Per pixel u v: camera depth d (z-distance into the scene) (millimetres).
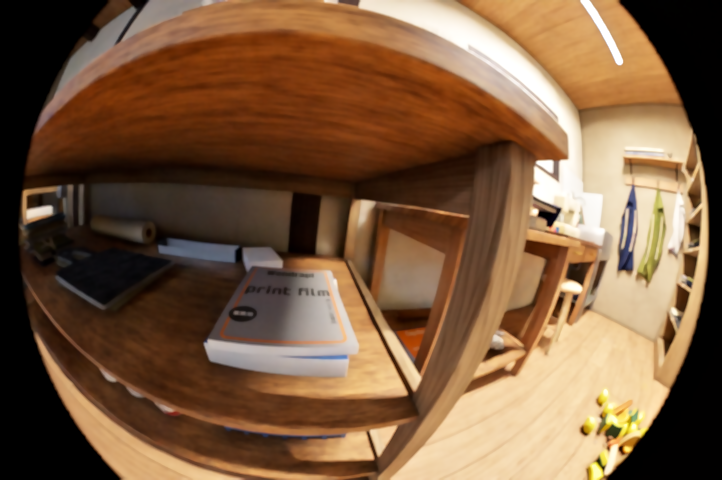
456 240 393
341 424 171
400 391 234
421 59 72
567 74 912
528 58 984
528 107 92
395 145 225
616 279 953
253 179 724
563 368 597
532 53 953
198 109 125
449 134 158
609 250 1015
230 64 73
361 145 246
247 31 51
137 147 207
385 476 234
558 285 566
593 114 1089
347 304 482
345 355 255
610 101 741
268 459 223
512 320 1199
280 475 191
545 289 705
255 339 227
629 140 683
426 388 196
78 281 125
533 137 109
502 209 140
